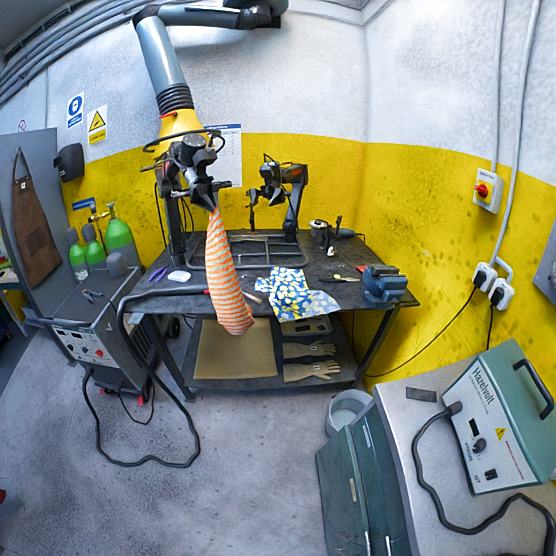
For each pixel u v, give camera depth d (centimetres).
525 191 21.5
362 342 137.6
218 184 47.9
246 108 100.8
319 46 72.5
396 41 41.2
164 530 43.3
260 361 123.9
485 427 17.3
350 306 71.7
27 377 94.0
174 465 80.5
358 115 102.3
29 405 73.5
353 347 141.9
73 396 101.5
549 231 15.8
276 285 78.0
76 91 63.7
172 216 77.5
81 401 100.7
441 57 25.8
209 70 82.7
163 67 53.3
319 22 57.7
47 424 70.6
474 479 12.6
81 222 131.0
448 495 13.9
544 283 18.7
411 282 86.8
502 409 15.0
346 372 116.3
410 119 65.7
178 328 168.1
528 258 25.1
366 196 125.2
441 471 19.7
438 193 62.9
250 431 105.2
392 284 63.5
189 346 132.2
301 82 90.8
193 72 82.1
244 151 116.8
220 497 69.8
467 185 46.5
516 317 29.8
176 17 36.3
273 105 100.3
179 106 66.4
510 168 24.5
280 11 46.9
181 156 44.8
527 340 23.9
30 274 85.1
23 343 123.2
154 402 114.9
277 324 151.5
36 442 52.2
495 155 27.7
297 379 111.6
